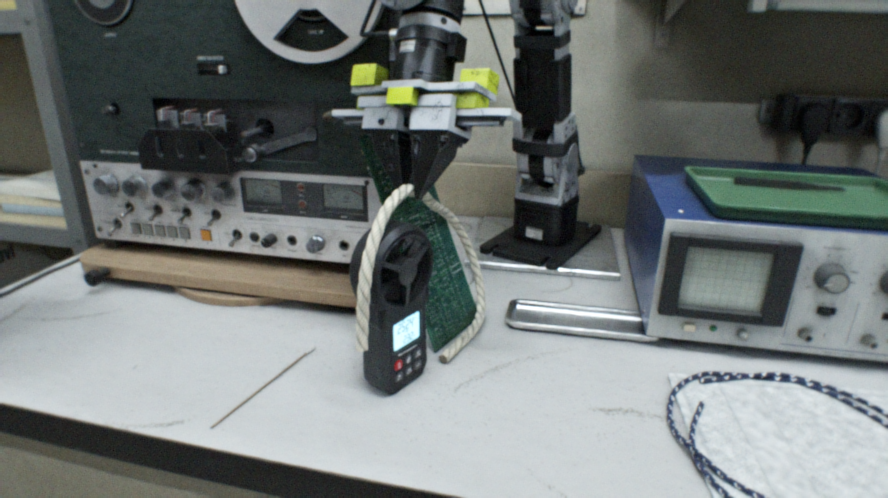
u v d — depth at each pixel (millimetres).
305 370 567
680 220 555
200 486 517
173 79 665
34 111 1231
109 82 689
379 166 581
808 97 826
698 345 614
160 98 707
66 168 867
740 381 541
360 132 633
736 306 570
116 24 685
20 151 1282
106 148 726
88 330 639
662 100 915
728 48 864
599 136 961
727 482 417
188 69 656
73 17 668
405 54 490
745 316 562
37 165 1285
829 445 453
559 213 825
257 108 680
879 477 418
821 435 465
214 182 702
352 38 579
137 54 665
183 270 721
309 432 477
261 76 637
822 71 843
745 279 558
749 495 404
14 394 521
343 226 680
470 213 1047
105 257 762
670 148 939
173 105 707
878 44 812
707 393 523
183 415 497
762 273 551
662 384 545
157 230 750
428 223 629
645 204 701
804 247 534
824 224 537
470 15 940
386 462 444
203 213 723
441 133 478
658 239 586
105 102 700
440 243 640
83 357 584
